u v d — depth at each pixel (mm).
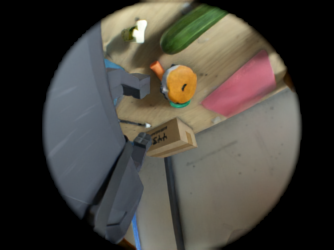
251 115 359
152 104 271
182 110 316
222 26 117
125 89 69
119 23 99
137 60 160
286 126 254
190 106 303
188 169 498
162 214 519
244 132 364
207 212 364
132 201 95
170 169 541
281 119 272
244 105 337
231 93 255
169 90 175
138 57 155
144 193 684
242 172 329
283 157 241
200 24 94
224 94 270
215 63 184
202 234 335
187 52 160
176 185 518
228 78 221
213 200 367
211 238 302
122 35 108
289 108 253
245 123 369
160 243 450
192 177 469
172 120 348
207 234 321
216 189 376
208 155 447
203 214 372
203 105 308
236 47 151
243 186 310
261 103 337
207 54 165
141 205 671
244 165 332
